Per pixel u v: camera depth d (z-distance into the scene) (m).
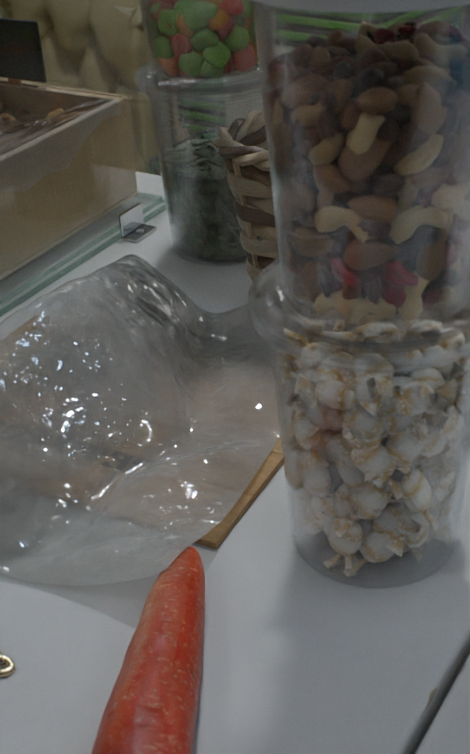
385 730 0.448
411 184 0.411
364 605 0.510
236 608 0.513
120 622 0.510
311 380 0.490
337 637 0.494
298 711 0.459
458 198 0.424
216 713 0.460
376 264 0.431
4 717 0.465
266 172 0.667
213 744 0.447
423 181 0.410
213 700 0.466
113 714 0.415
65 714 0.464
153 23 0.749
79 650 0.496
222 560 0.543
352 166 0.405
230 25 0.731
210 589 0.525
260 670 0.479
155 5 0.742
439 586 0.518
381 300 0.440
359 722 0.452
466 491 0.579
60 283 0.819
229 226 0.810
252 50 0.751
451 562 0.532
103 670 0.485
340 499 0.505
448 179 0.419
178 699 0.424
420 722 0.455
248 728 0.453
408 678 0.471
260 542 0.553
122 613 0.515
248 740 0.447
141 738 0.399
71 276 0.829
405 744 0.444
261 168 0.664
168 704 0.418
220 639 0.497
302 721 0.454
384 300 0.440
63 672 0.485
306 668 0.479
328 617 0.505
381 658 0.482
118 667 0.486
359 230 0.420
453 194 0.420
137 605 0.519
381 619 0.502
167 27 0.738
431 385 0.471
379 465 0.478
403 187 0.411
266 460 0.606
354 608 0.509
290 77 0.420
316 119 0.406
